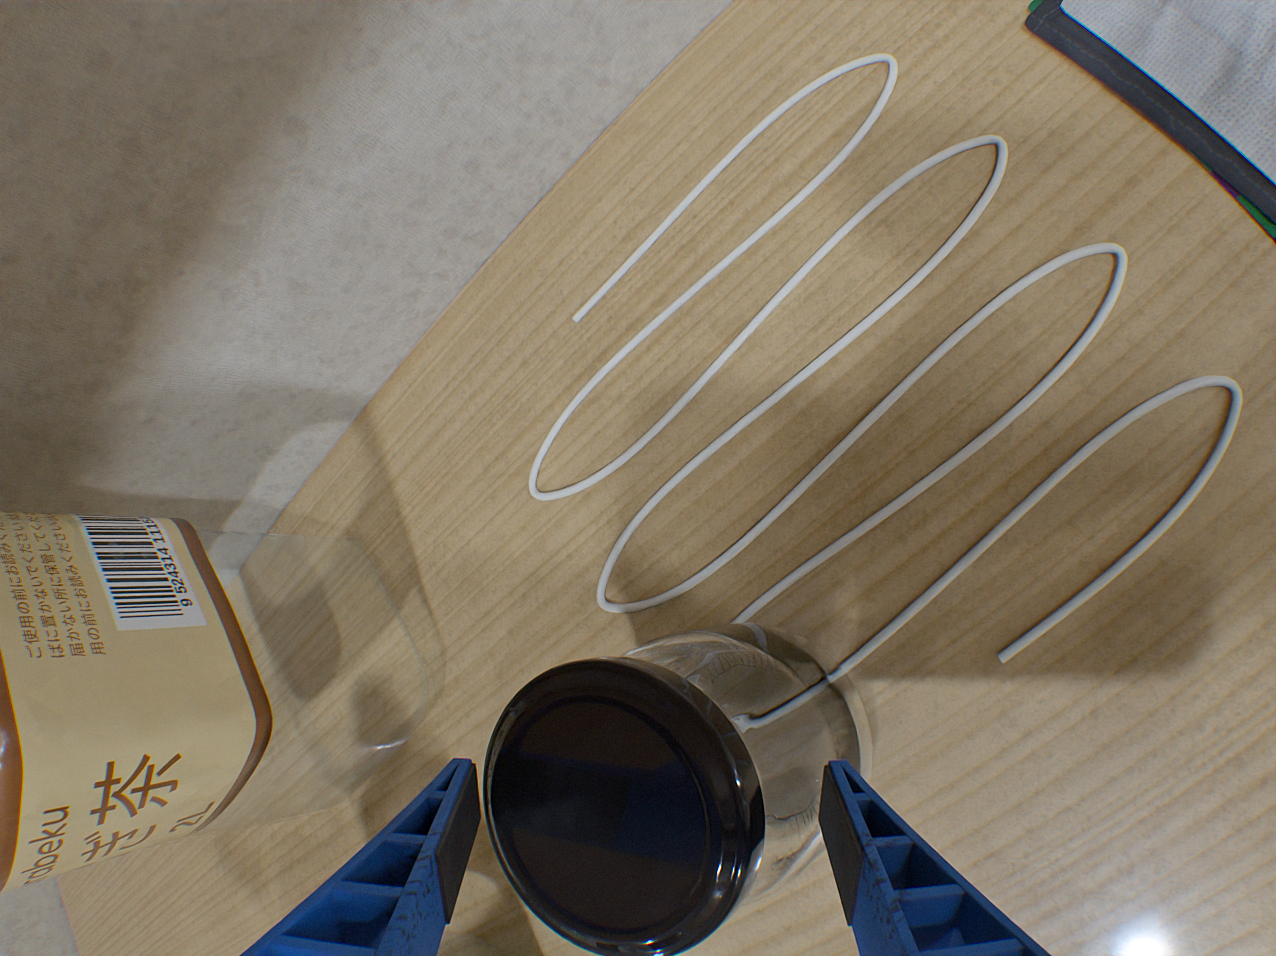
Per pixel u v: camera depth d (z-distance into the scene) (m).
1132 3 0.190
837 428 0.231
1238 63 0.174
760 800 0.148
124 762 0.181
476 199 0.281
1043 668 0.195
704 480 0.251
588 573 0.270
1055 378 0.199
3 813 0.154
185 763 0.199
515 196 0.291
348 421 0.340
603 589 0.264
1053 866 0.186
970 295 0.215
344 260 0.270
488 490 0.295
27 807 0.160
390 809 0.308
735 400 0.249
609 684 0.158
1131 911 0.173
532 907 0.164
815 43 0.245
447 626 0.300
